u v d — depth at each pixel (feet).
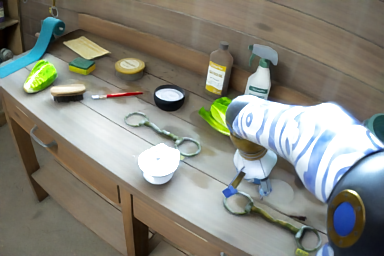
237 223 2.135
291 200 2.346
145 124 2.900
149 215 2.664
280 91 3.298
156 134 2.852
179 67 3.948
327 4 2.573
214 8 3.340
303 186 2.481
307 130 0.816
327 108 0.831
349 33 2.577
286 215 2.224
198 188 2.382
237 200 2.315
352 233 0.512
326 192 0.662
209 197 2.317
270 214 2.219
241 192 2.355
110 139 2.725
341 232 0.548
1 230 4.514
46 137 3.250
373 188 0.506
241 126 1.402
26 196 5.290
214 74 3.282
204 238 2.126
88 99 3.182
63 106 3.037
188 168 2.547
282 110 1.081
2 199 5.085
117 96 3.249
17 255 4.201
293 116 0.961
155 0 3.741
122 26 4.198
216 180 2.470
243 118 1.377
